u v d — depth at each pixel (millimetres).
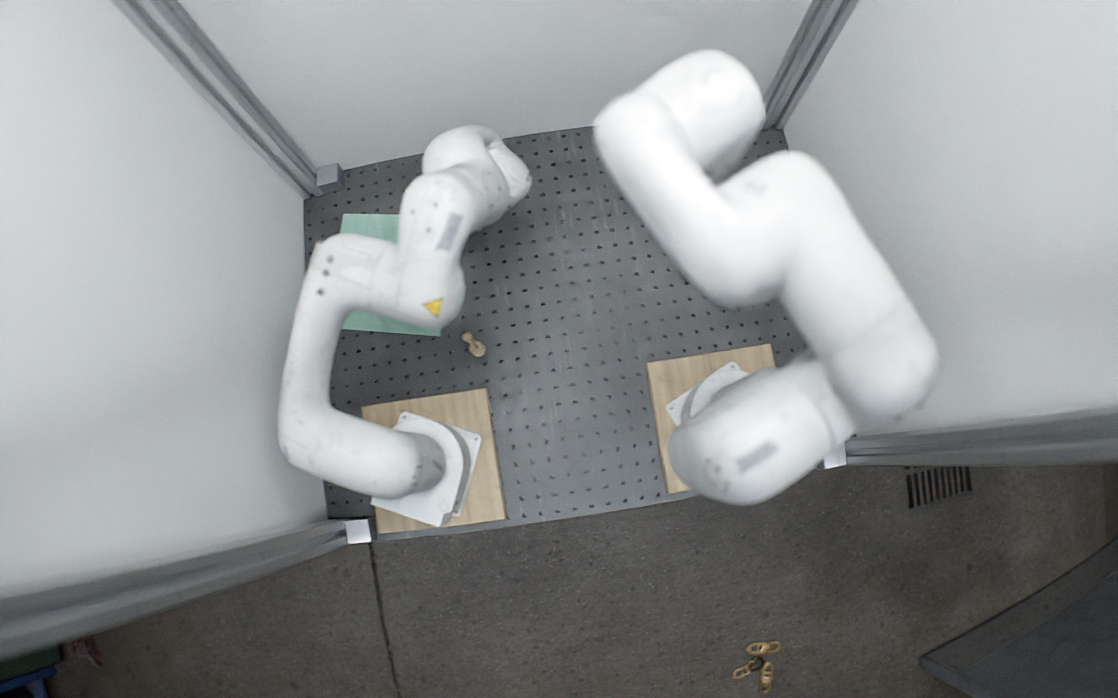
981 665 1311
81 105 402
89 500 389
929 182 612
